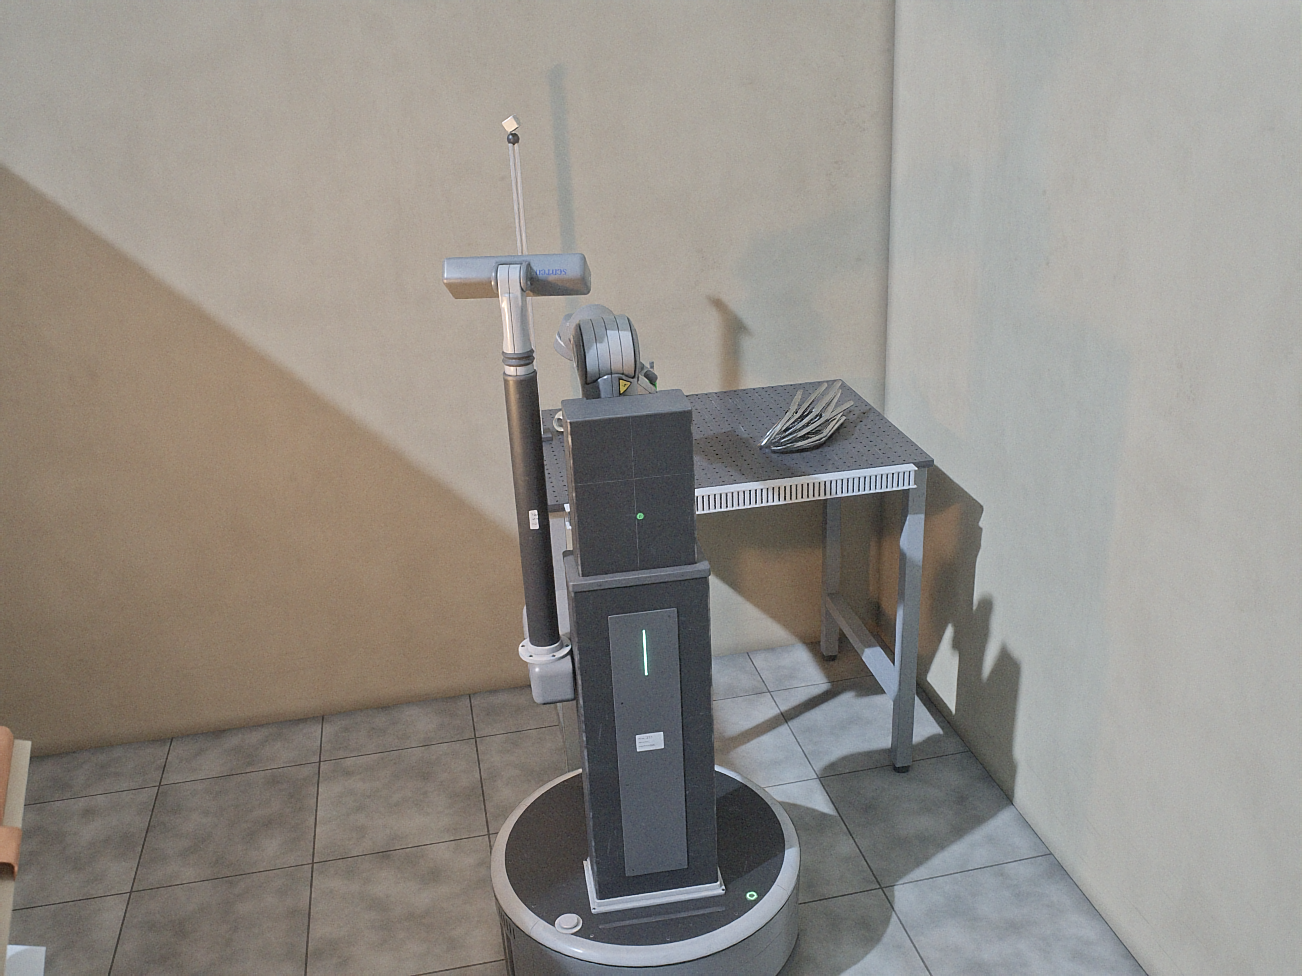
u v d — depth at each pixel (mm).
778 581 3353
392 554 3080
